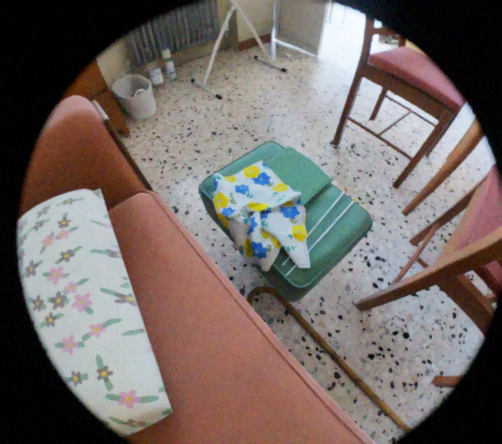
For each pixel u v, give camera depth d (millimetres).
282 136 1149
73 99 318
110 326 201
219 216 531
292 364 299
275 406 260
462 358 644
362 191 980
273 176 596
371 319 724
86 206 277
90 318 196
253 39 1682
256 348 298
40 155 273
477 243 293
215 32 1505
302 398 269
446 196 978
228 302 333
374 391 619
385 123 1230
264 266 498
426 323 712
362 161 1070
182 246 374
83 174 346
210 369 276
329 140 1139
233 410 253
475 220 364
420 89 644
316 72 1511
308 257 486
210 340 297
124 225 382
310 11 1392
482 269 325
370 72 747
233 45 1698
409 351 671
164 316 317
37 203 310
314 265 492
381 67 697
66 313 191
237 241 524
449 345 671
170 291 334
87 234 251
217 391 262
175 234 386
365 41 671
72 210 261
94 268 229
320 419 257
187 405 251
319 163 1058
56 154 292
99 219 284
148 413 178
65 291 202
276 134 1156
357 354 673
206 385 265
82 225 255
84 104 317
